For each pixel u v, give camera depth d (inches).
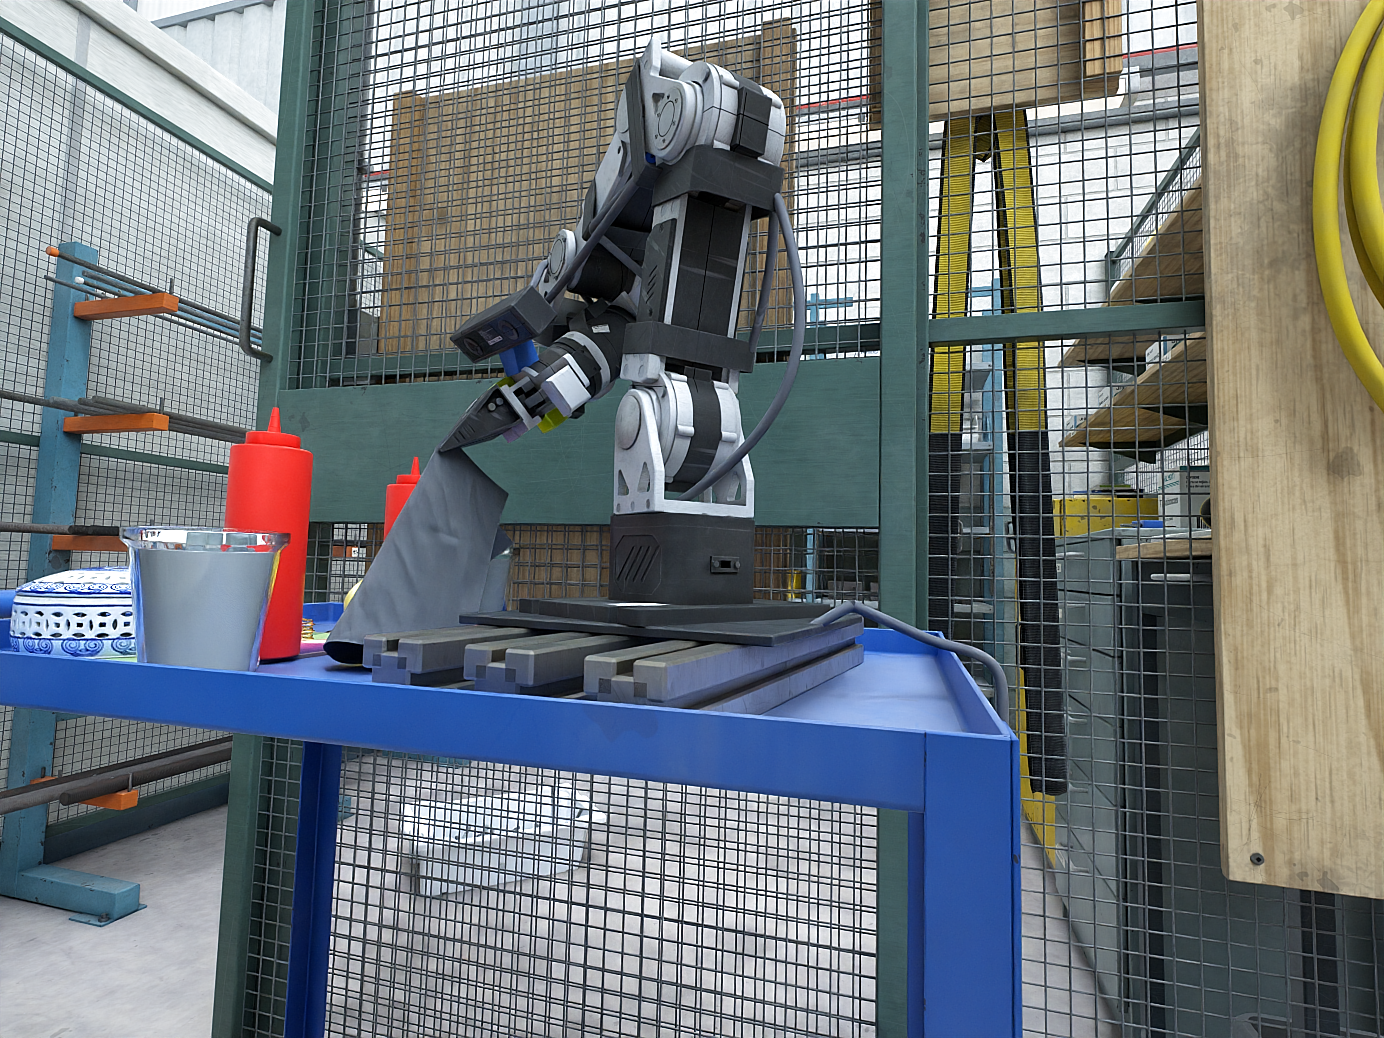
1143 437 95.45
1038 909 75.82
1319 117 29.25
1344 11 29.30
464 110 45.15
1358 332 26.60
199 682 13.25
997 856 9.25
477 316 23.24
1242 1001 50.25
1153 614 48.84
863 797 9.80
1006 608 122.91
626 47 155.26
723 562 18.51
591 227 22.34
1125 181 122.98
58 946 63.78
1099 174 124.24
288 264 43.13
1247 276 29.52
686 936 68.37
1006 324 33.28
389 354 41.21
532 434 37.40
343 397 41.05
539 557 41.17
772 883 80.39
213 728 13.12
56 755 81.20
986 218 128.97
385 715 12.06
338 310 42.53
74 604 19.59
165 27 196.19
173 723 13.39
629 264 21.83
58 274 77.41
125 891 69.05
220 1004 40.05
